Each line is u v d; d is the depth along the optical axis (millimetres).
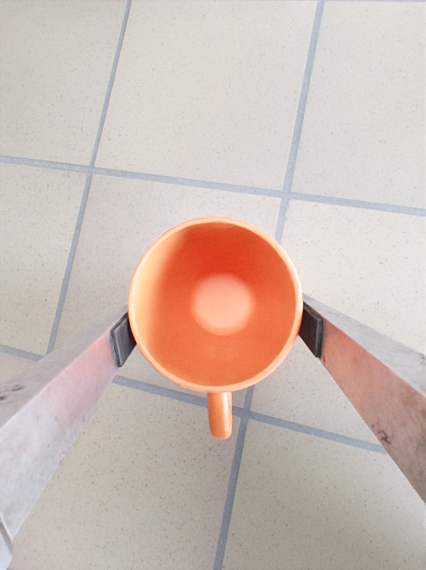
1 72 238
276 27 203
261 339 128
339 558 164
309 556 166
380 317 173
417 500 161
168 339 124
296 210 188
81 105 222
